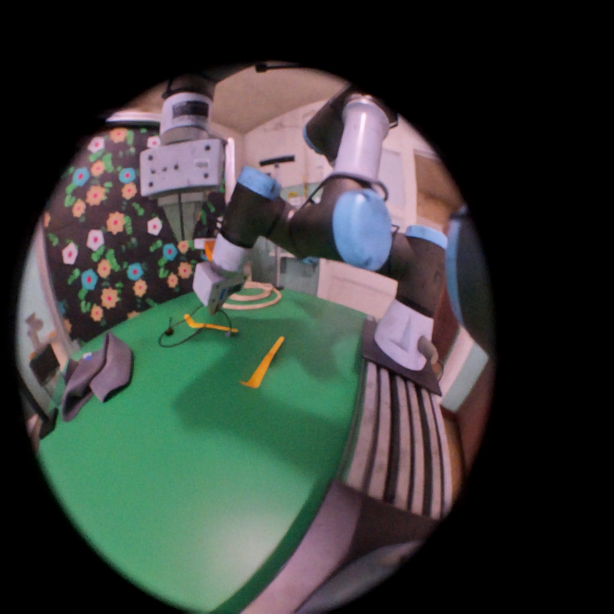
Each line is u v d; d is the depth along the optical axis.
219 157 0.093
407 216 0.485
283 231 0.169
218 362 0.264
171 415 0.170
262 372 0.237
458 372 0.434
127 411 0.161
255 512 0.090
